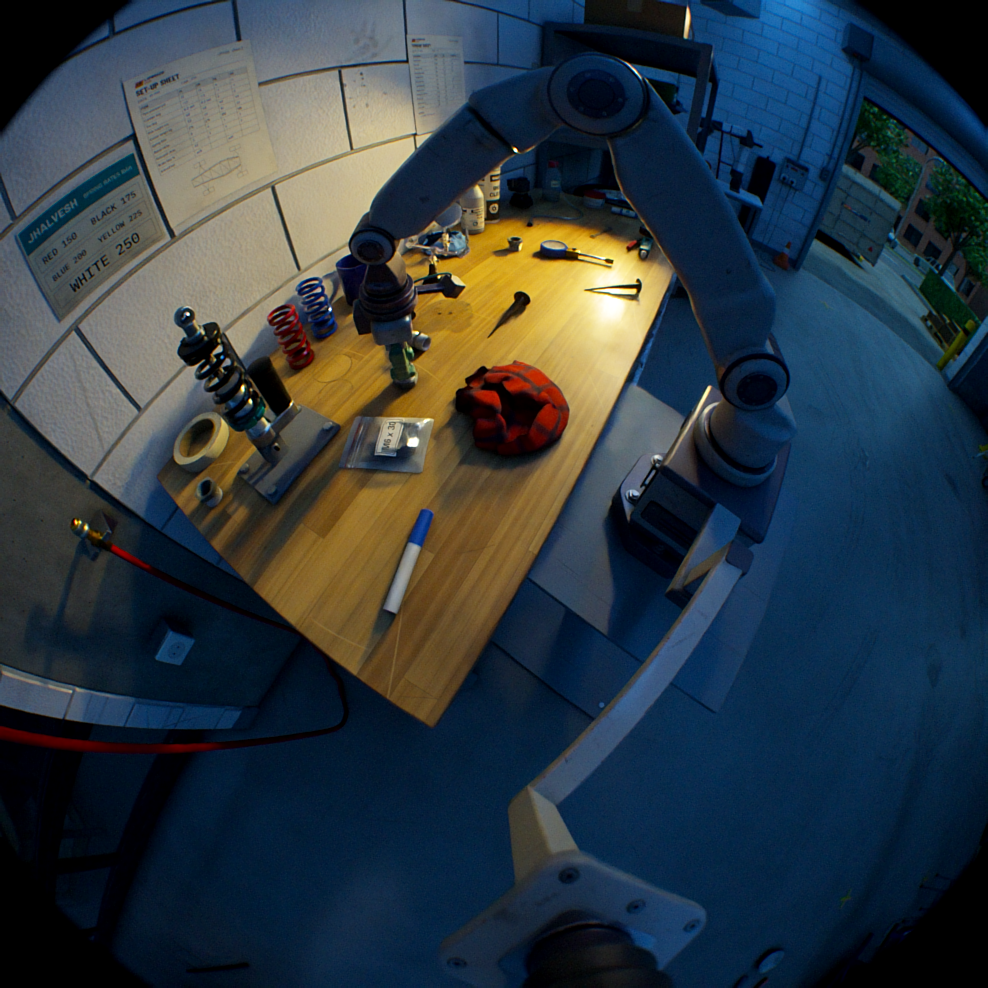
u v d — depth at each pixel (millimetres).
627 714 212
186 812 733
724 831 772
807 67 954
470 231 842
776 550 580
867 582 1213
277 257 525
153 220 279
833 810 688
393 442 477
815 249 3853
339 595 390
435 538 427
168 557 567
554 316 645
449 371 566
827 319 2471
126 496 435
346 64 335
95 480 365
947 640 937
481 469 474
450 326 628
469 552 419
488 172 227
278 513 442
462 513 443
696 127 681
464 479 467
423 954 544
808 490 1487
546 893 55
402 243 792
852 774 755
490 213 875
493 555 417
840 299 2837
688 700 1062
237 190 372
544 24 539
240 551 413
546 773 196
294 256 562
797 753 883
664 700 1070
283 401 426
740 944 408
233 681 872
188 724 695
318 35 243
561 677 1120
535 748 1010
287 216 489
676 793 888
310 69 296
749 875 630
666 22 403
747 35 1036
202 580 676
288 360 563
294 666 1124
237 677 887
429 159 213
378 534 429
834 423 1738
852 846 532
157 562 541
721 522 380
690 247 227
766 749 920
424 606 387
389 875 745
